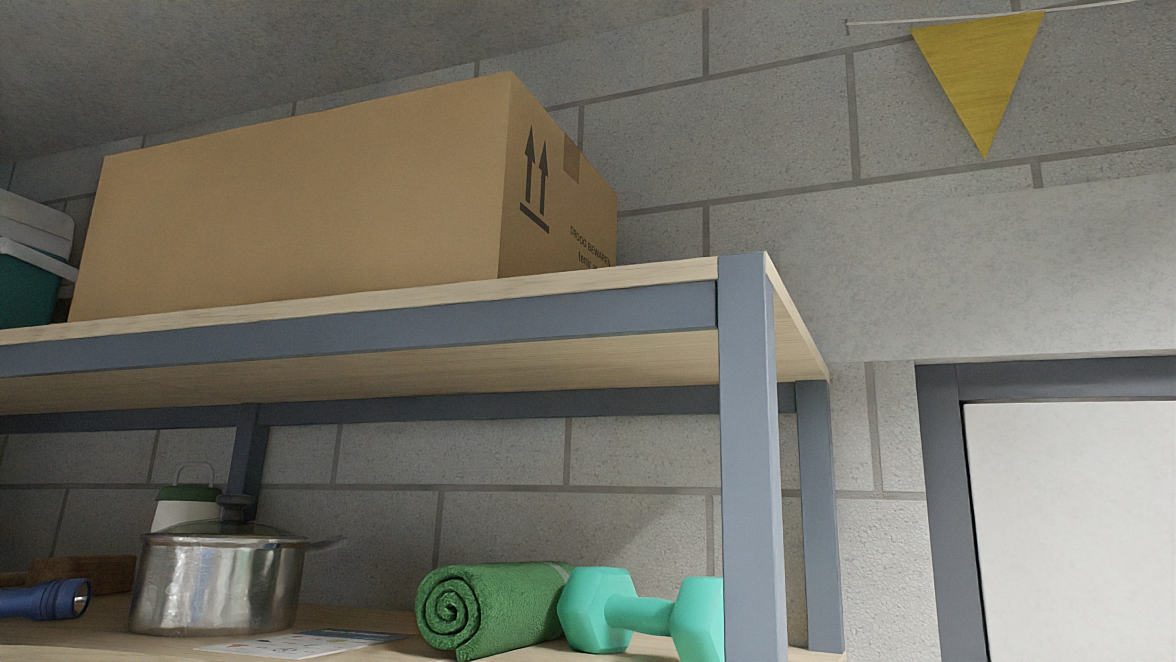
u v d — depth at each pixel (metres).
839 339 0.972
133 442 1.411
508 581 0.743
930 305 0.941
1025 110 0.963
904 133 1.013
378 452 1.200
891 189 1.000
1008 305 0.909
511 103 0.793
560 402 1.069
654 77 1.186
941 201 0.969
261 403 1.279
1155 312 0.853
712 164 1.109
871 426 0.934
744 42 1.141
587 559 1.027
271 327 0.752
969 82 0.966
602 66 1.230
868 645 0.876
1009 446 0.904
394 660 0.695
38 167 1.754
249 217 0.888
